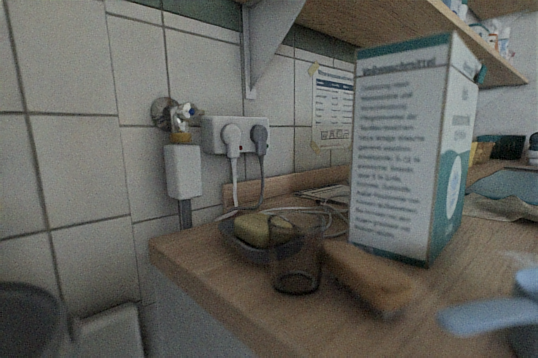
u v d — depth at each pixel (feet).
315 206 1.859
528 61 5.057
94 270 1.426
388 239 1.084
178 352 1.292
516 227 1.431
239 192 1.912
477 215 1.618
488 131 5.628
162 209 1.622
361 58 1.037
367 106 1.052
